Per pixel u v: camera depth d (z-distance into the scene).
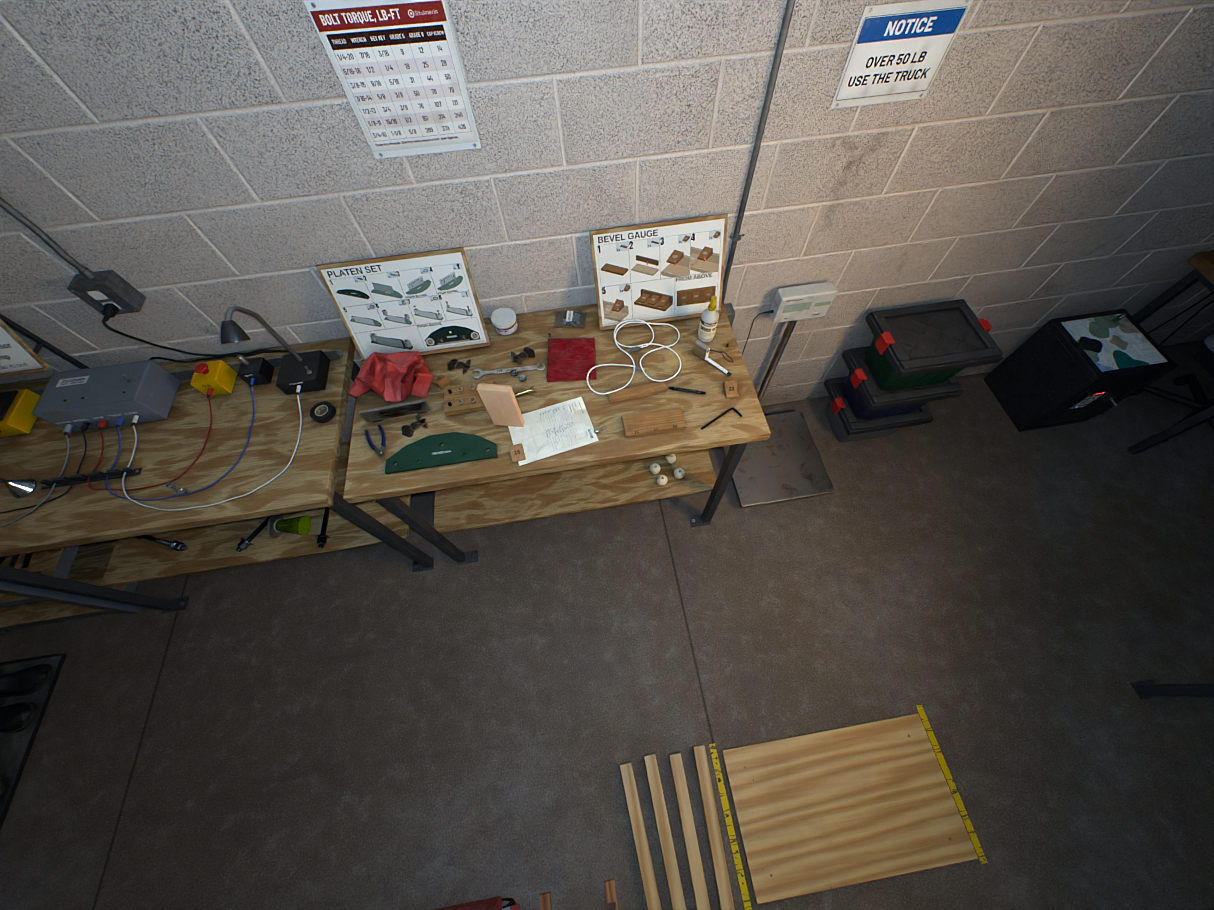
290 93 0.998
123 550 1.888
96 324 1.419
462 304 1.467
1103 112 1.331
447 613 2.026
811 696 1.838
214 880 1.617
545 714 1.832
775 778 1.691
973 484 2.250
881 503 2.216
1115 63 1.217
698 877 1.553
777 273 1.677
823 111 1.206
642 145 1.209
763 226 1.489
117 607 1.974
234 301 1.425
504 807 1.694
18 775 1.768
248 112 1.017
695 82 1.101
